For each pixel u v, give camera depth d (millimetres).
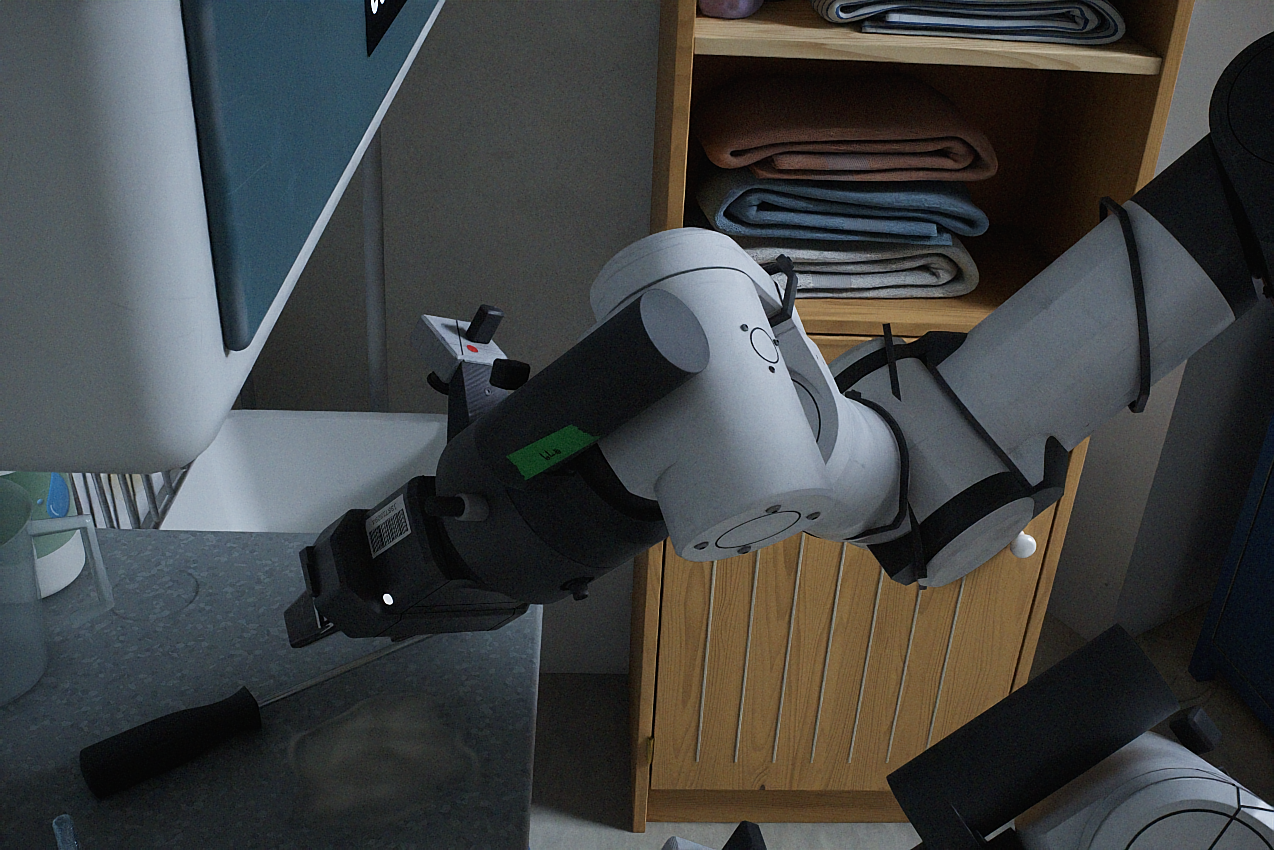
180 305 230
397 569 554
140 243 220
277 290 273
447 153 1617
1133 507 2027
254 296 254
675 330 444
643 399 448
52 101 205
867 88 1478
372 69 384
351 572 558
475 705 802
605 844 1748
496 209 1657
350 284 1704
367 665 831
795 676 1631
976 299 1447
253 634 852
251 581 903
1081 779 422
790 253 1401
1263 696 1922
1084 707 405
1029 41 1279
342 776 744
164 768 734
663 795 1760
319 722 782
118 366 230
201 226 234
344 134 343
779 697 1648
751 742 1687
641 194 1653
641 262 487
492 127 1602
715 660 1614
